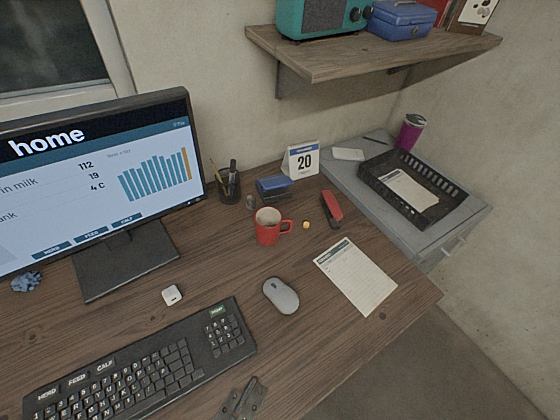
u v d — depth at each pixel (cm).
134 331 63.7
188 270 75.1
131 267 72.6
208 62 70.7
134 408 52.8
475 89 101.5
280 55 61.0
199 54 68.2
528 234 103.8
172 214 87.2
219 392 57.6
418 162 113.7
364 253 84.7
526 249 106.3
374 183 104.7
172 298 66.3
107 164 55.5
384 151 125.7
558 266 99.4
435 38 78.7
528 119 91.6
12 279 68.8
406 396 124.4
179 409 55.1
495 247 116.1
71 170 52.1
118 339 62.3
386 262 83.3
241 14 67.5
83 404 52.7
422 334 143.7
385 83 117.4
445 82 109.4
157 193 67.8
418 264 95.7
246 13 68.0
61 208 55.5
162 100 54.2
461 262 132.5
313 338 66.7
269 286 71.5
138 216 68.8
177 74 68.5
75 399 52.8
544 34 81.4
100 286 68.4
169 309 67.8
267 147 103.5
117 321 64.8
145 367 57.9
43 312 64.4
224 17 65.8
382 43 70.8
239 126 89.8
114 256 74.2
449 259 137.6
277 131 100.8
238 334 63.6
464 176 116.4
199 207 90.2
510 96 93.5
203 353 60.7
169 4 58.3
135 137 55.5
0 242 52.5
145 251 76.1
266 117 93.5
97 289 67.9
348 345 66.4
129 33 57.8
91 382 55.3
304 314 70.3
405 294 76.9
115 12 54.4
